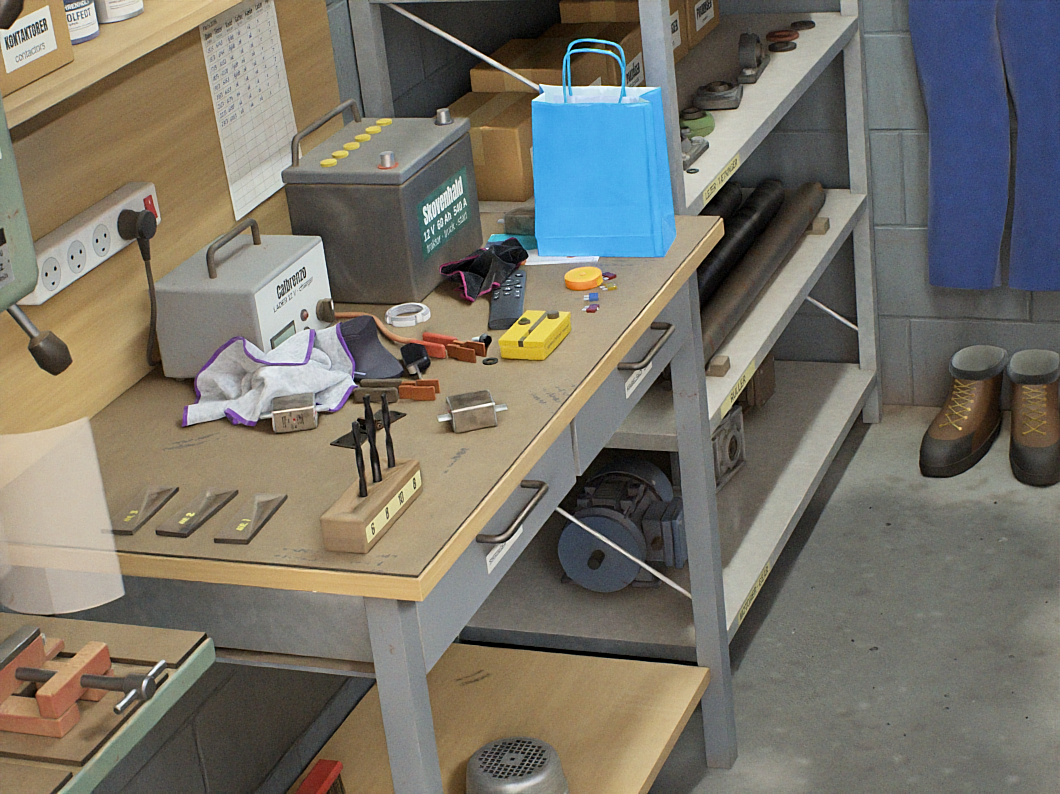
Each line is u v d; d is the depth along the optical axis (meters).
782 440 4.292
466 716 3.364
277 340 2.761
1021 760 3.418
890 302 4.579
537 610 3.779
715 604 3.365
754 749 3.530
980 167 4.298
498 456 2.490
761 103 3.787
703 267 3.933
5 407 2.556
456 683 3.457
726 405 3.572
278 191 3.139
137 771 2.904
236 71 3.009
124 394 2.787
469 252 3.104
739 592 3.757
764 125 3.695
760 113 3.734
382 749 3.304
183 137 2.892
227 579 2.338
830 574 4.029
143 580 2.474
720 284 4.032
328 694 3.412
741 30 4.251
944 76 4.236
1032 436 4.277
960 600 3.890
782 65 3.992
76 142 2.663
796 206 4.177
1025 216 4.310
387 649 2.325
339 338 2.731
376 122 3.094
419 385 2.676
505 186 3.439
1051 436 4.273
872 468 4.409
